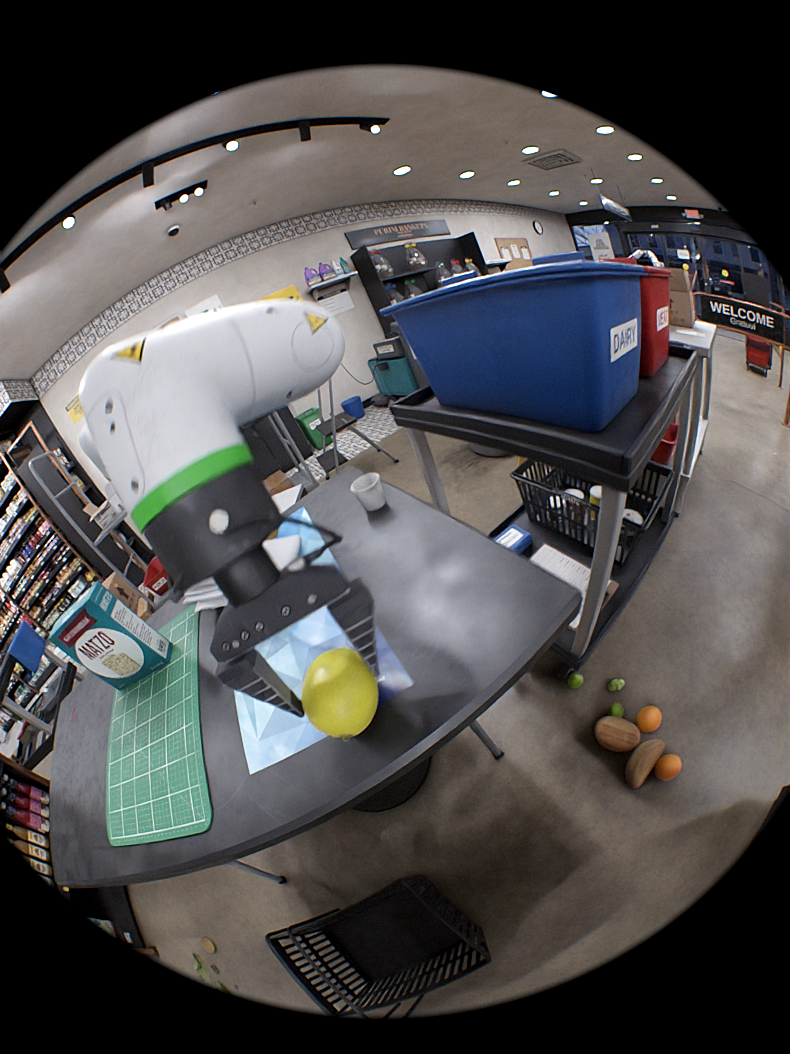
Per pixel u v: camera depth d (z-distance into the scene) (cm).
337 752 26.1
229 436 18.0
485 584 34.8
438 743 25.1
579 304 24.2
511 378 43.1
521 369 40.0
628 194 159.1
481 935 28.2
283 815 21.9
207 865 18.6
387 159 131.8
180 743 31.5
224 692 36.6
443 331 46.4
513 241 344.5
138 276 156.5
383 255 281.5
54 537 200.1
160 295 194.0
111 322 177.8
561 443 35.9
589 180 151.5
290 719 30.6
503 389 46.5
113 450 13.7
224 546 17.1
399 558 43.6
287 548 51.9
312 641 38.2
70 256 63.4
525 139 86.6
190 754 29.7
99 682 49.7
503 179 192.8
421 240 292.3
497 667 27.1
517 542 98.5
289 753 27.4
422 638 32.9
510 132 78.9
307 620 41.3
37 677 213.8
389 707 28.2
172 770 28.2
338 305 297.9
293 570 22.6
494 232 323.9
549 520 105.8
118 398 12.8
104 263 100.8
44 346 125.7
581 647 62.5
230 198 121.4
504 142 98.3
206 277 210.4
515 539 99.7
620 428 36.1
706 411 95.2
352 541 50.7
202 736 31.9
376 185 186.3
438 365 55.1
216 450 16.8
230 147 53.1
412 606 36.6
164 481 14.9
